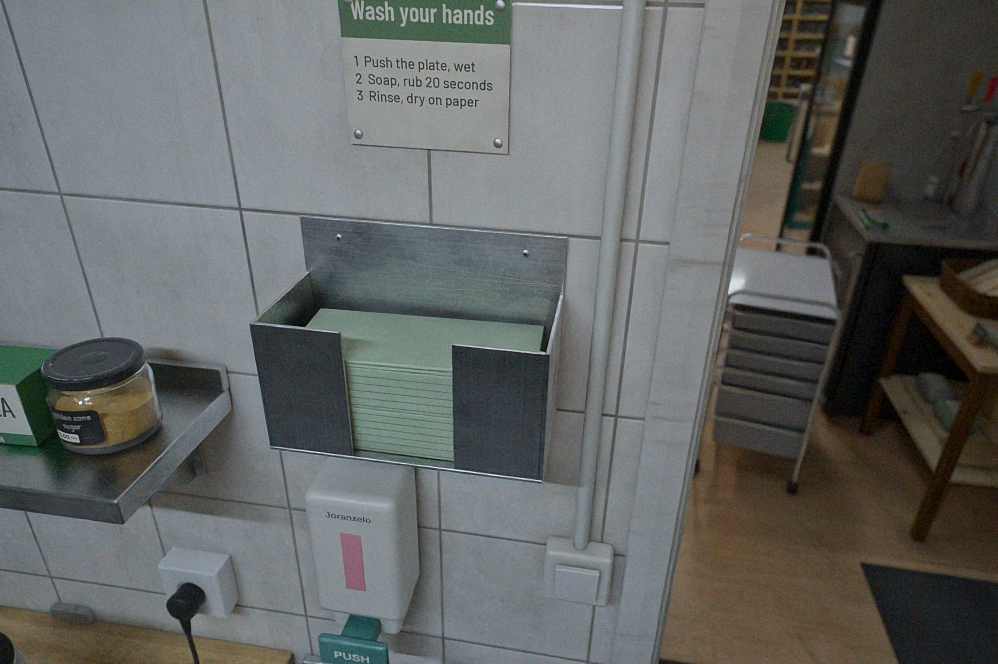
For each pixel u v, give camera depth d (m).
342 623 0.870
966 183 2.888
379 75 0.615
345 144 0.654
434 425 0.646
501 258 0.676
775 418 2.660
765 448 2.731
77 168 0.714
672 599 2.270
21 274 0.789
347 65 0.615
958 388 2.904
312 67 0.625
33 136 0.706
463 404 0.616
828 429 3.136
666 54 0.572
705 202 0.609
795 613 2.236
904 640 2.156
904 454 2.988
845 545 2.506
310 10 0.603
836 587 2.335
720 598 2.280
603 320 0.670
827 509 2.670
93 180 0.717
